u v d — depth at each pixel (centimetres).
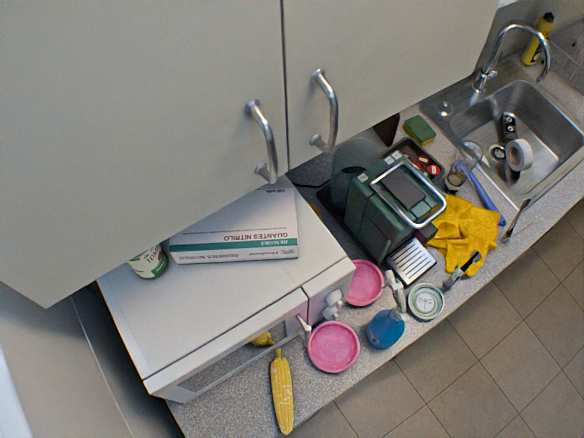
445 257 110.6
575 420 164.3
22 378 48.5
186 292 80.1
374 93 61.6
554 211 117.4
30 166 36.2
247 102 47.9
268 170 59.0
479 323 190.8
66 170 39.5
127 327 76.8
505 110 157.6
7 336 50.9
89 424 60.1
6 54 26.7
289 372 95.1
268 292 79.9
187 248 77.1
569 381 173.8
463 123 143.5
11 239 41.2
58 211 42.9
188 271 82.2
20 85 29.5
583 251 206.4
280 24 41.2
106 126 38.6
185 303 79.1
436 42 59.9
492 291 198.2
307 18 42.6
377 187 92.0
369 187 93.6
